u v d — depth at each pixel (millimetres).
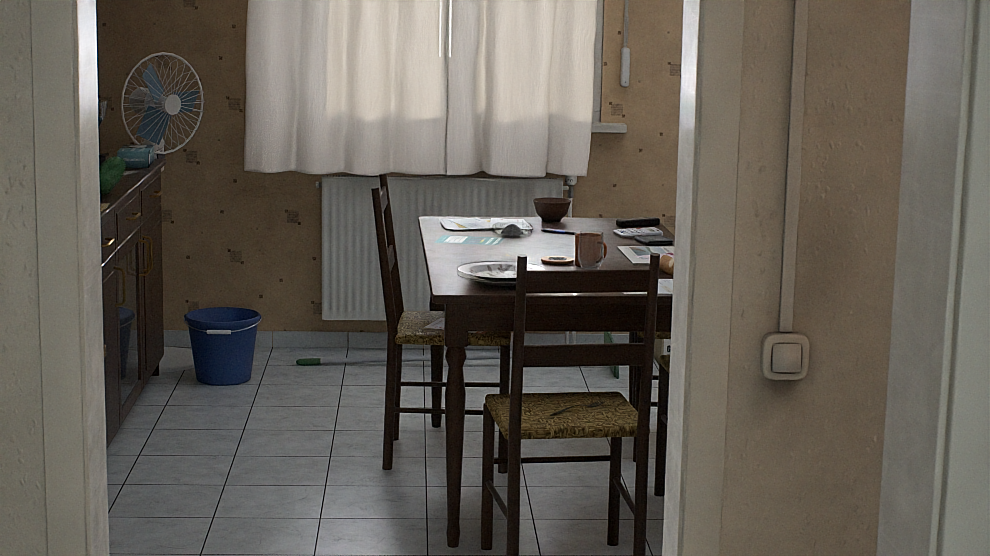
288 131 7102
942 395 1361
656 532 5157
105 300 5518
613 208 7359
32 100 2508
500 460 4941
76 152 2535
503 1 6975
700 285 2605
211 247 7310
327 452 5899
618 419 4672
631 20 7211
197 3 7113
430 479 5626
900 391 1473
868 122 2582
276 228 7307
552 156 7209
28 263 2563
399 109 7116
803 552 2708
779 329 2627
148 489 5461
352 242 7248
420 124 7086
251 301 7362
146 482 5531
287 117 7072
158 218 6687
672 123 7302
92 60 2620
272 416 6329
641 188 7349
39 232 2542
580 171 7171
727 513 2689
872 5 2549
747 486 2682
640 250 5518
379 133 7097
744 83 2563
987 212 1322
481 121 7179
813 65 2562
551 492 5516
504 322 4884
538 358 4495
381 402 6552
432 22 6988
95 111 2651
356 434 6121
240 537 5041
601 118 7284
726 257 2598
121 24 7115
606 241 5715
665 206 7368
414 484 5570
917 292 1426
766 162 2587
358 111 7064
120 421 5848
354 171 7134
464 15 6984
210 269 7327
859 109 2578
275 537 5048
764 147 2582
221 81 7179
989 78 1302
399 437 6095
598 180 7333
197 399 6540
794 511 2694
